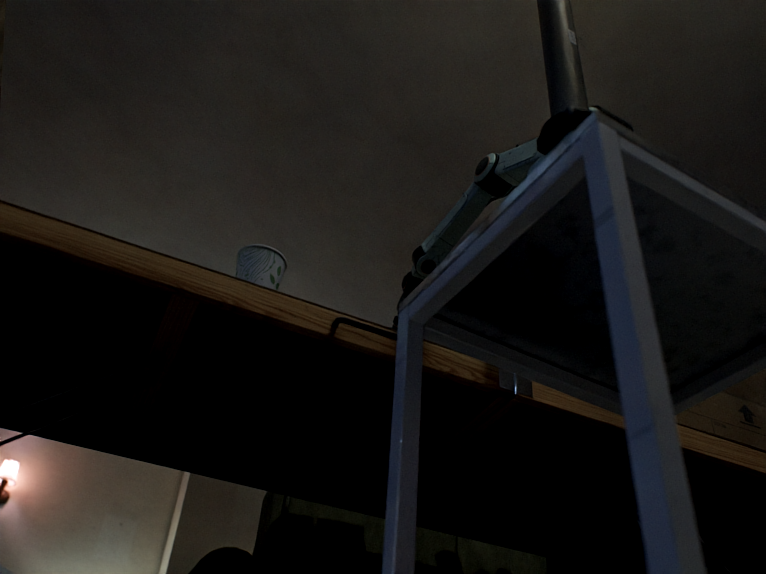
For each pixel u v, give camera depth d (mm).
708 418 1602
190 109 2989
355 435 1328
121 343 1131
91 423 1341
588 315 934
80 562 4292
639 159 701
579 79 1011
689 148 3012
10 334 1128
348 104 2929
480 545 1685
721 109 2855
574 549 1670
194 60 2806
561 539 1670
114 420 1331
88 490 4527
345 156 3142
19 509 4301
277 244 3608
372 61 2768
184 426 1335
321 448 1376
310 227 3500
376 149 3103
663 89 2797
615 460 1351
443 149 3084
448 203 3328
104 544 4401
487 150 3076
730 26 2581
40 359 1180
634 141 715
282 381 1194
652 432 493
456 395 1200
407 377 870
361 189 3289
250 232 3550
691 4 2525
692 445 1221
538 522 1601
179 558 4262
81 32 2736
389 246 3577
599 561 1683
